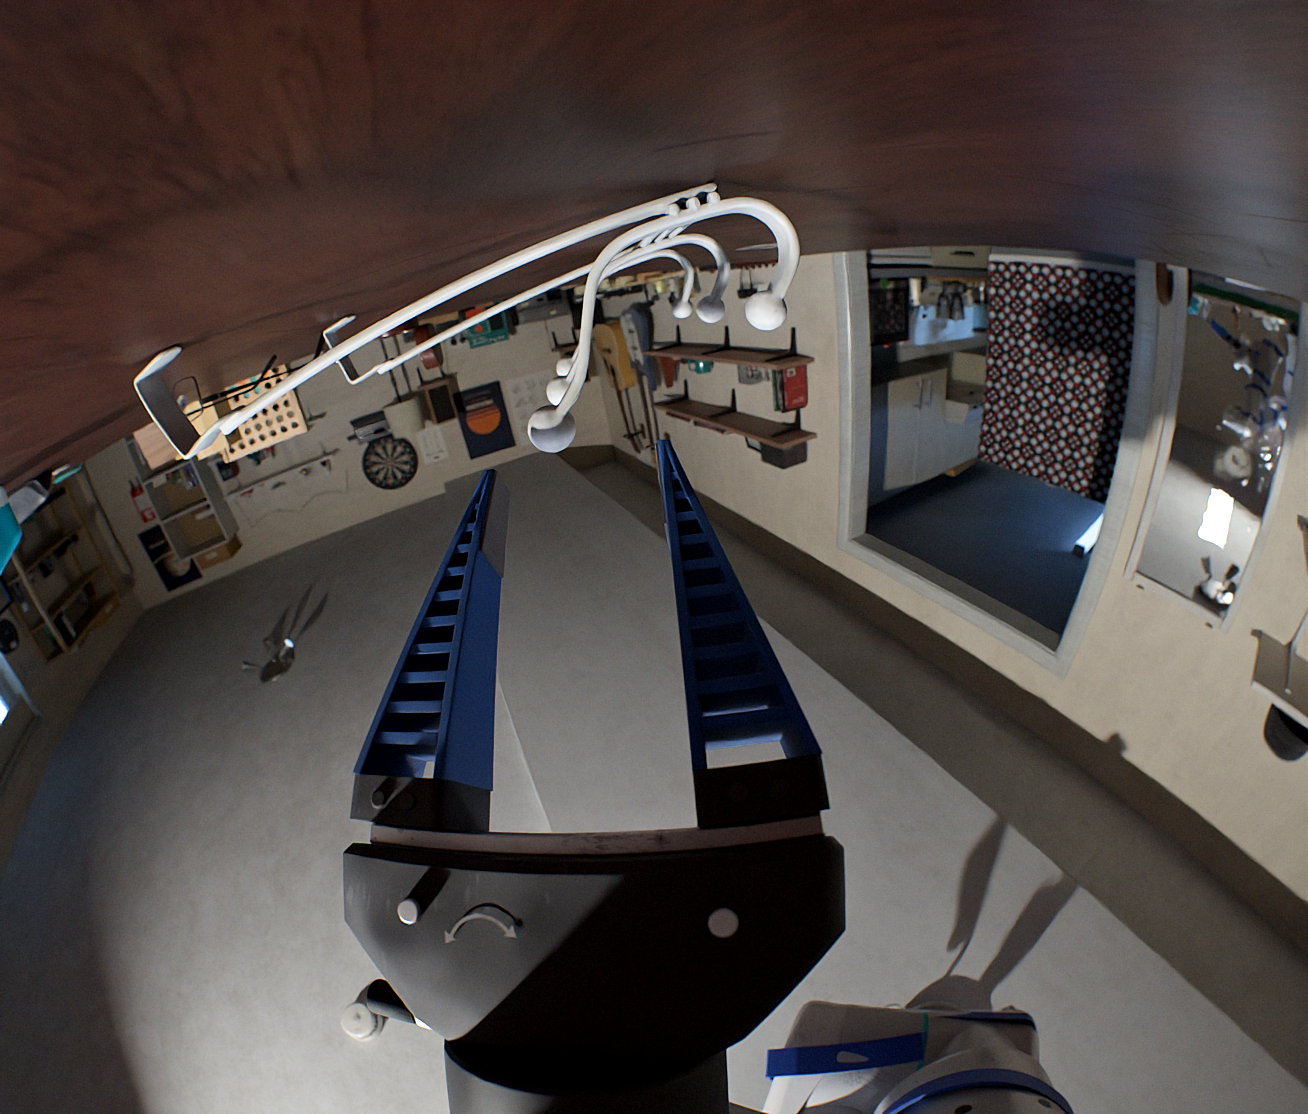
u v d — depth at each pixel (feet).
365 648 7.041
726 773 0.307
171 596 10.454
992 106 0.193
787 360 5.931
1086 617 3.407
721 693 0.349
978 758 4.281
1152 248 0.655
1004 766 4.080
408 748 0.377
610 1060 0.199
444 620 0.429
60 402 0.370
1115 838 2.815
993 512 8.191
